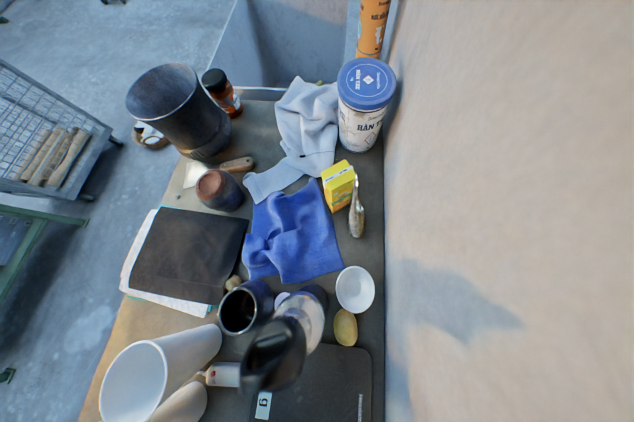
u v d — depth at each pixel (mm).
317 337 165
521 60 87
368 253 320
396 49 330
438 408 134
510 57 93
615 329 52
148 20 2047
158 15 2069
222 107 393
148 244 319
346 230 334
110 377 186
